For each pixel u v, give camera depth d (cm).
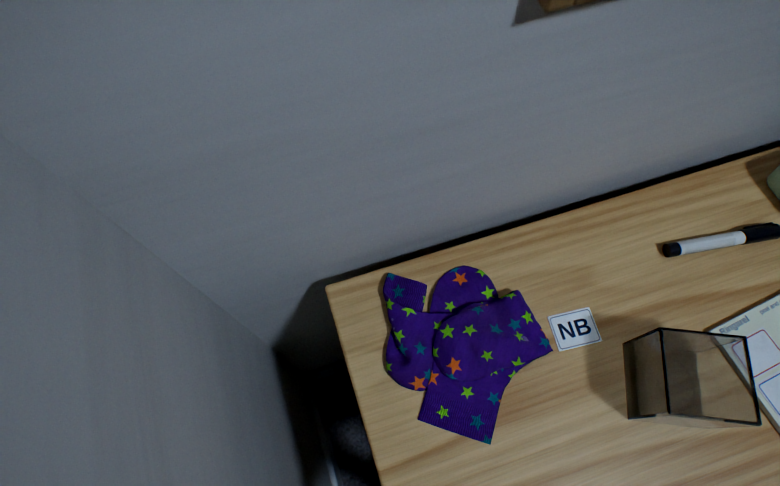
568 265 53.6
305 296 60.5
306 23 23.9
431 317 50.2
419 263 53.8
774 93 49.8
